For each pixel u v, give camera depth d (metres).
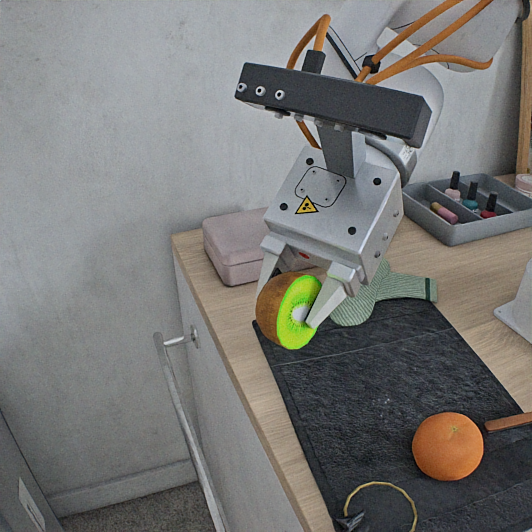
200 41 0.652
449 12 0.311
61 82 0.611
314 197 0.340
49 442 0.959
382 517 0.365
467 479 0.389
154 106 0.681
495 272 0.675
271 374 0.516
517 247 0.737
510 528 0.344
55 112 0.630
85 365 0.887
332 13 0.696
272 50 0.698
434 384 0.490
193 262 0.711
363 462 0.413
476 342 0.548
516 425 0.426
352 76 0.342
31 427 0.919
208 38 0.654
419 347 0.540
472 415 0.451
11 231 0.696
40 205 0.693
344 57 0.337
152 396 0.996
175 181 0.759
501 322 0.578
